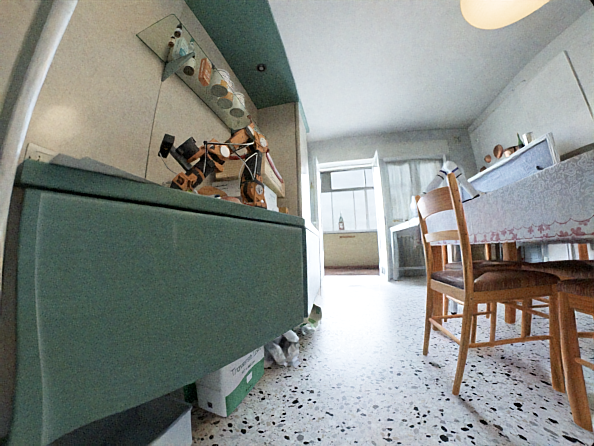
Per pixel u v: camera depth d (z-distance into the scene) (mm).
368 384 752
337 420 570
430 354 916
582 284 377
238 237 418
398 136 3781
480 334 1013
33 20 150
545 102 1422
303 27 1800
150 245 276
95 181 221
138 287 256
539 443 348
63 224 189
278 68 1492
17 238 161
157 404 504
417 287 2573
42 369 146
